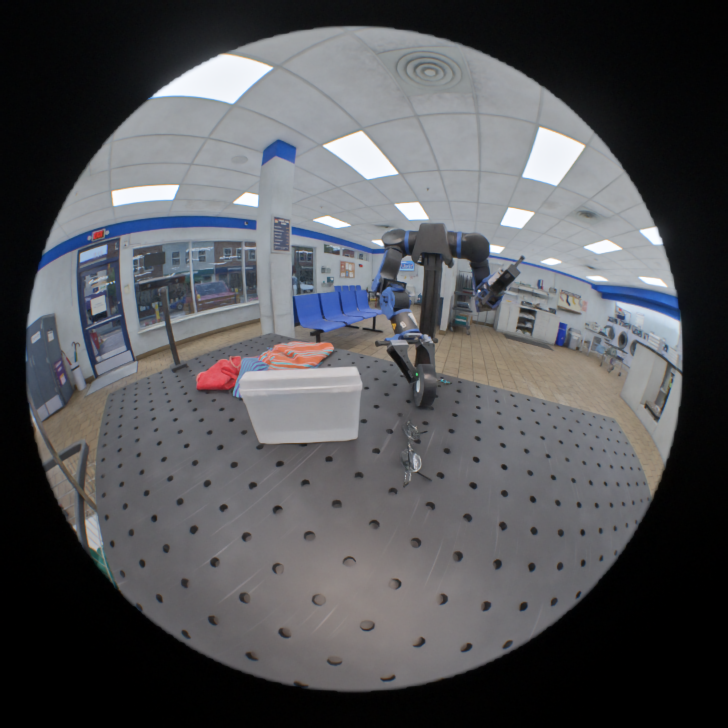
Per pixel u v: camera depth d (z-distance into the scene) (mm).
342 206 3650
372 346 3086
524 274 4108
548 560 59
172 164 854
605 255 1491
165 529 97
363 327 4109
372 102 726
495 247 5168
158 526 95
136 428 226
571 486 130
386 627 55
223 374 432
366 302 3951
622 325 2179
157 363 2266
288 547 131
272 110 705
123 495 97
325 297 2880
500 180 1526
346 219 4629
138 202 1095
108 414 218
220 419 307
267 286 1939
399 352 375
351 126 1105
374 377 487
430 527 153
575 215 1207
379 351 2880
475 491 185
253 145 1187
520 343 3668
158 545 73
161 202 1507
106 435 166
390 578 104
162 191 1249
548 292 3701
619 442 129
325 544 140
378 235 6416
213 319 3826
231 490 182
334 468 238
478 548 115
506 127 545
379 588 95
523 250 4389
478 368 2347
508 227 3116
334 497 196
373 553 131
